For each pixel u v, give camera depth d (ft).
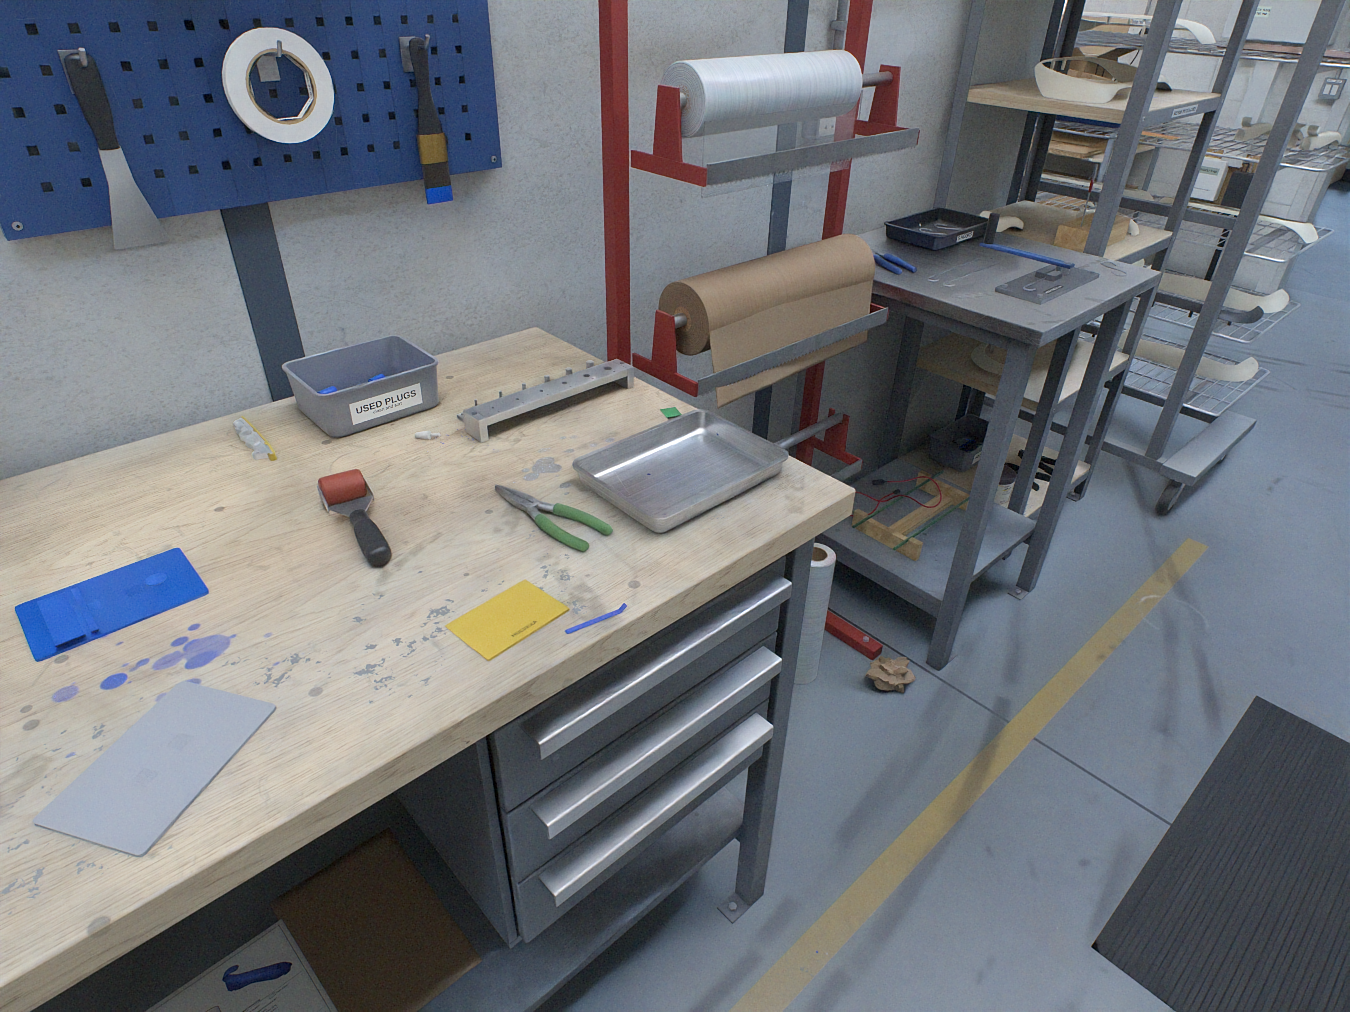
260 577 2.819
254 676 2.438
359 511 3.033
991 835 5.406
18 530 3.005
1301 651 6.951
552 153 4.457
